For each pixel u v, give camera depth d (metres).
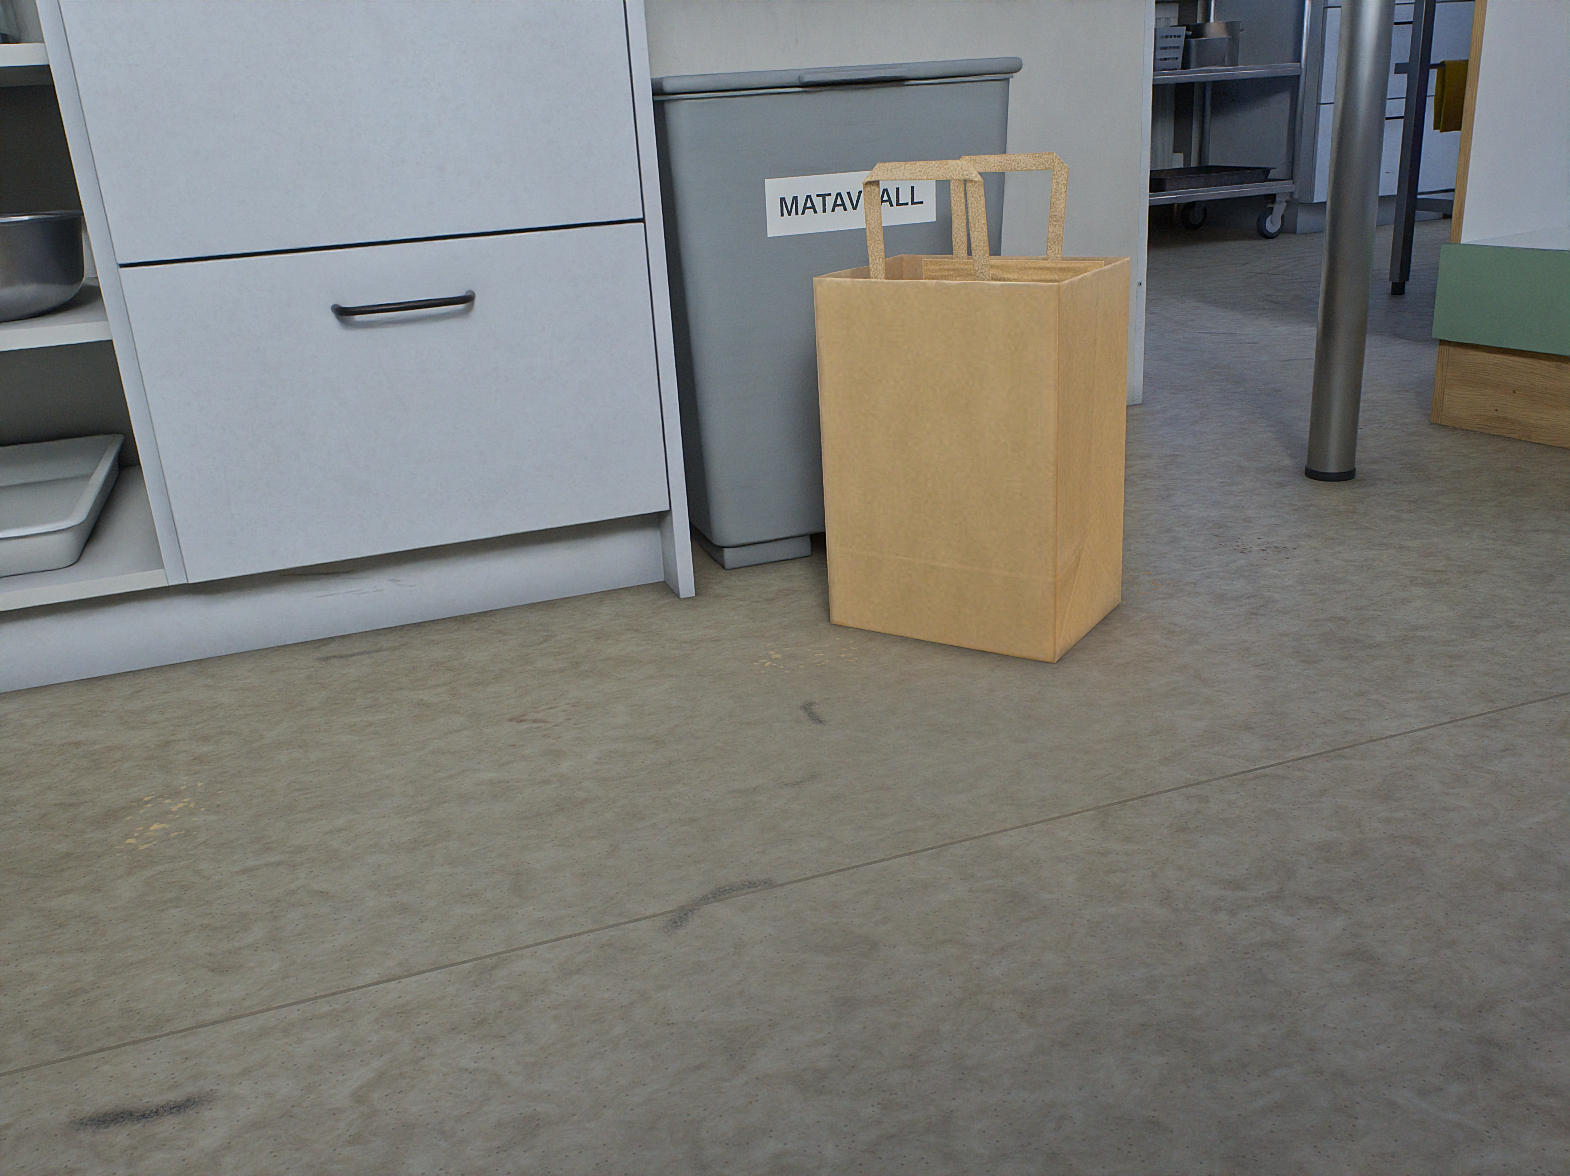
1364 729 1.122
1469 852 0.940
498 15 1.271
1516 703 1.150
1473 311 1.931
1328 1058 0.754
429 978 0.873
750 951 0.880
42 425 1.721
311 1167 0.721
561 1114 0.748
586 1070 0.781
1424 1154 0.684
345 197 1.275
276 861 1.024
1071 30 2.038
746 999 0.834
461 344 1.351
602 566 1.546
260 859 1.028
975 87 1.484
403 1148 0.730
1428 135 4.413
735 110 1.406
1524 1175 0.667
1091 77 2.072
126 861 1.037
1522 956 0.829
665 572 1.564
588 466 1.433
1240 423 2.113
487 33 1.273
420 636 1.452
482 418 1.381
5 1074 0.808
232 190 1.242
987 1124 0.721
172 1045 0.824
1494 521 1.600
